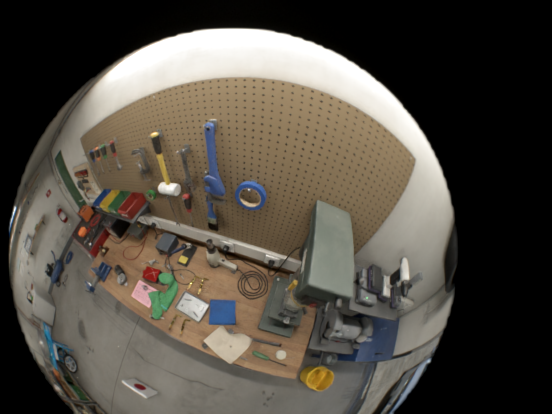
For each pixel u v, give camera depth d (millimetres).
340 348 796
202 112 367
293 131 342
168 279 984
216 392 1311
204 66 204
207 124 374
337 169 376
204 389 1328
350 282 349
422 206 224
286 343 818
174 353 1538
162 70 197
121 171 731
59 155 678
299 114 287
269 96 268
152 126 440
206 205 768
